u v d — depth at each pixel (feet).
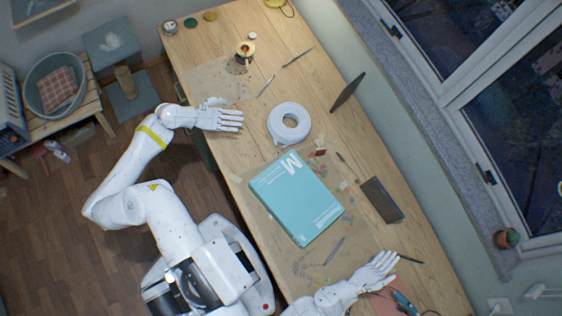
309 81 4.960
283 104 4.562
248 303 4.937
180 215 2.436
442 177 3.992
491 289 3.753
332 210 4.144
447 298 4.164
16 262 5.510
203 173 6.784
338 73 5.089
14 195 5.944
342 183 4.501
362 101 4.950
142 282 4.804
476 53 3.151
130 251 6.048
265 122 4.633
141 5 5.695
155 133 3.429
